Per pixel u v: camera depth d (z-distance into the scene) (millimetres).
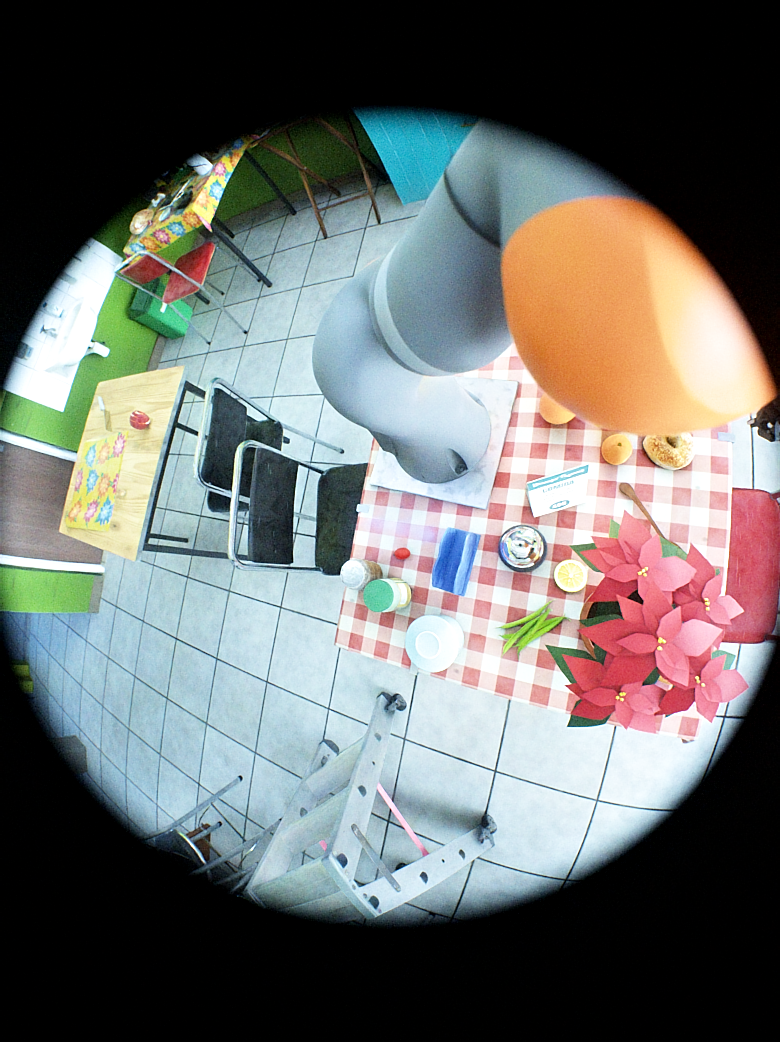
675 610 377
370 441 1823
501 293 243
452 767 1395
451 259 228
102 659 2483
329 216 2292
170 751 2042
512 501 764
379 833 1456
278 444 1474
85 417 2360
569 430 741
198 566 2178
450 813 1360
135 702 2246
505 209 149
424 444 686
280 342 2228
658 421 145
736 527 799
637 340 118
